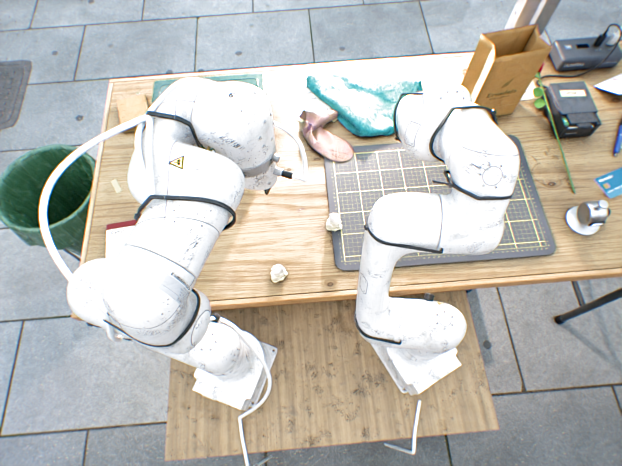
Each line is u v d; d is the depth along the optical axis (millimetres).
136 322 380
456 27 2151
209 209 418
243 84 465
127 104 1007
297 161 945
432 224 519
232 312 941
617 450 1345
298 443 829
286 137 973
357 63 1064
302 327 924
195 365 647
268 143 501
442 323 638
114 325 443
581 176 912
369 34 2144
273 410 855
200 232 411
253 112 454
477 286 826
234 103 450
